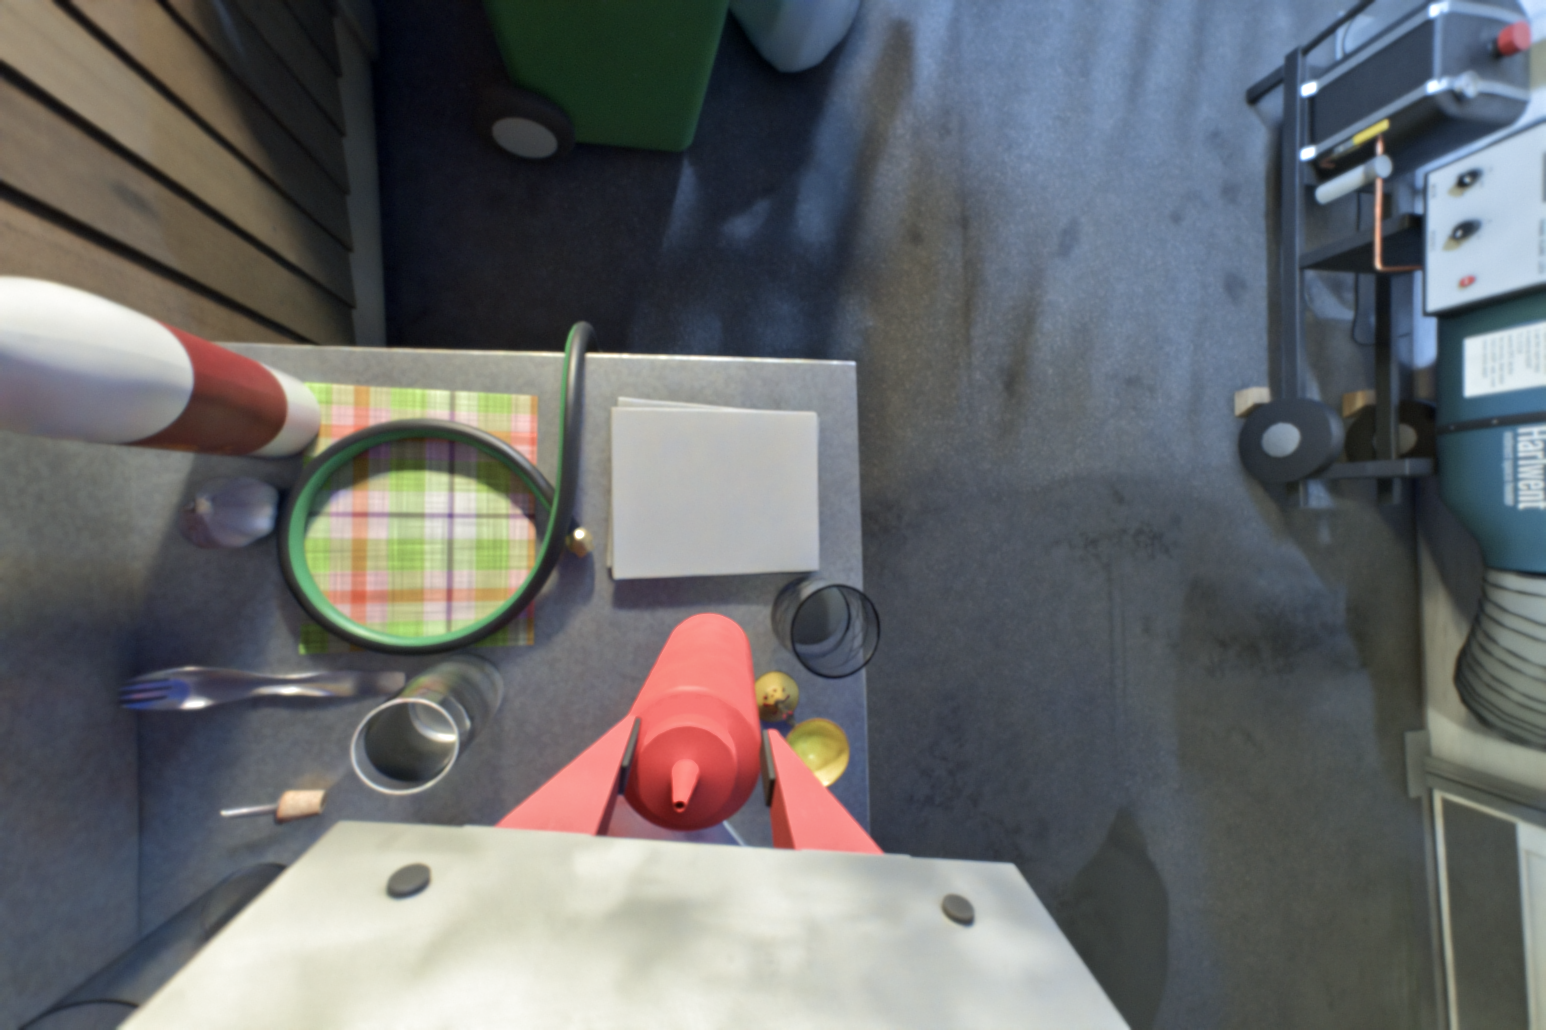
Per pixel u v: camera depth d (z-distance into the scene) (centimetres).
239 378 38.2
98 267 57.2
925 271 151.7
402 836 10.3
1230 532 178.3
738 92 139.0
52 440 39.3
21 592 37.2
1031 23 159.6
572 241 129.6
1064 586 162.8
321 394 47.4
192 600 45.5
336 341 97.5
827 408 58.7
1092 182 165.0
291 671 47.1
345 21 110.2
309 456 47.2
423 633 49.3
